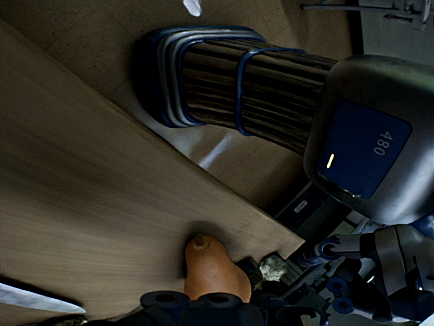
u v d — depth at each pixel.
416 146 0.236
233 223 0.189
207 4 0.730
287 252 0.465
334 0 1.075
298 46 1.162
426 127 0.215
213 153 1.296
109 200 0.097
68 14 0.496
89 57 0.629
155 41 0.615
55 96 0.059
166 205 0.123
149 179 0.105
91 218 0.096
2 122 0.052
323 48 1.305
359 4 1.087
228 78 0.541
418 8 0.545
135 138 0.088
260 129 0.561
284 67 0.430
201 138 1.172
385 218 0.327
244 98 0.540
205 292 0.151
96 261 0.116
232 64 0.514
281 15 0.953
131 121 0.084
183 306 0.077
